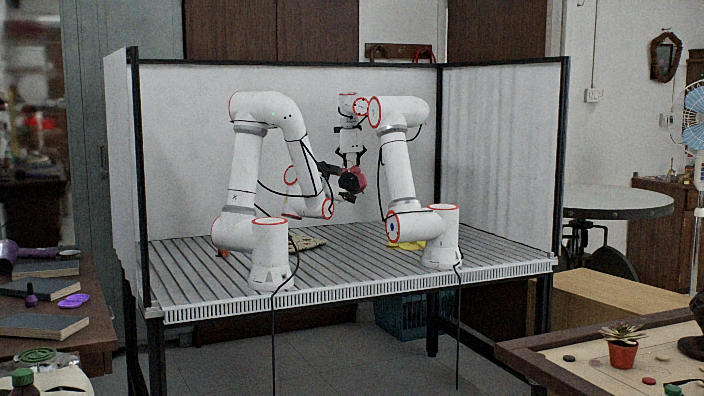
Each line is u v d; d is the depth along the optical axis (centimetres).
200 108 283.2
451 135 321.0
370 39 368.6
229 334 363.6
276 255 213.3
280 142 299.2
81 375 130.1
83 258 220.6
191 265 245.9
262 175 298.8
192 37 327.3
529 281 295.4
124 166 210.4
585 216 327.8
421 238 236.4
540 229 266.8
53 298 177.1
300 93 299.1
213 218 292.3
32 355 130.9
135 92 186.2
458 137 315.6
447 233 238.2
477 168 303.3
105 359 162.7
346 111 288.6
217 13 330.5
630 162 463.0
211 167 288.5
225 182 291.3
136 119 187.4
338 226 311.2
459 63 306.0
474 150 304.5
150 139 276.4
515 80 274.1
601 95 439.2
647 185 452.5
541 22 309.2
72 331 152.9
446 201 328.6
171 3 322.8
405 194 235.9
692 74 467.8
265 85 292.8
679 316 207.1
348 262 247.6
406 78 318.9
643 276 460.8
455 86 315.8
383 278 229.0
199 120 283.8
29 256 214.4
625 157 460.3
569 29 422.3
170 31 324.6
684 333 198.4
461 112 311.9
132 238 203.6
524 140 272.0
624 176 462.6
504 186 286.3
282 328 376.1
